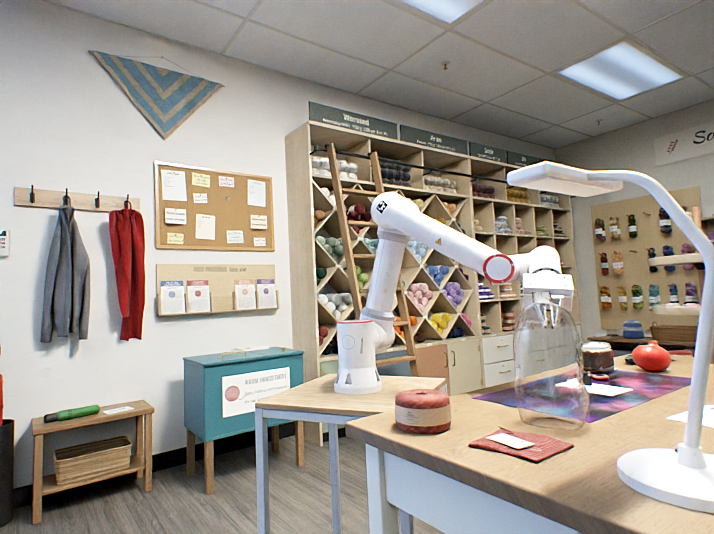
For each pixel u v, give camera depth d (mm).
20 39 2581
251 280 3223
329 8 2807
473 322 4186
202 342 3008
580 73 3831
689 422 608
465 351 4006
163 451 2816
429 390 933
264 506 1234
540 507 594
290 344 3390
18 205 2502
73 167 2668
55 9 2694
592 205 5481
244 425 2530
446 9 2869
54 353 2536
